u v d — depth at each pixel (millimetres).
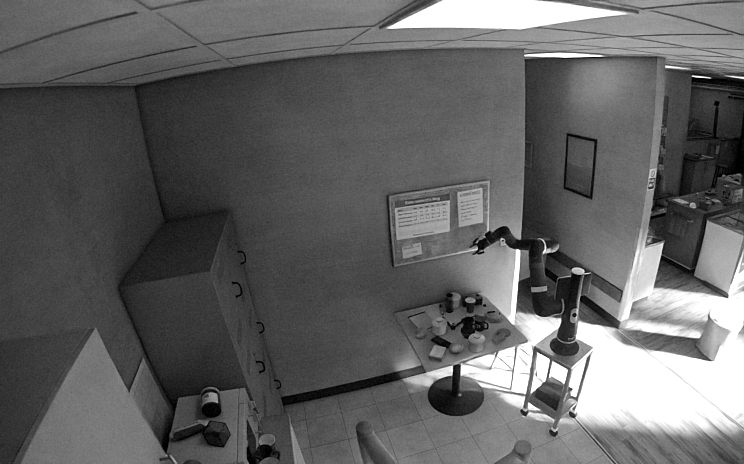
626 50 2305
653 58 2595
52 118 1115
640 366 3056
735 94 7911
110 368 794
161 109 2100
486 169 2828
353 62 2311
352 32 1385
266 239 2584
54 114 1129
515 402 2945
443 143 2666
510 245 2828
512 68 2588
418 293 3069
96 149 1473
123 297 1538
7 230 832
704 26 928
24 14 392
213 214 2379
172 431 1499
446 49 2424
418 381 3312
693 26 991
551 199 4429
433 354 2524
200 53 1329
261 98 2247
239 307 2147
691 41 1387
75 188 1263
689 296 3899
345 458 2602
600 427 2549
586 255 3972
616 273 3548
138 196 1938
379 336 3125
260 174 2417
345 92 2369
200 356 1745
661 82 2652
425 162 2683
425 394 3156
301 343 2957
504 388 3110
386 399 3142
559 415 2459
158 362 1697
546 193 4505
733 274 3621
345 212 2664
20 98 916
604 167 3475
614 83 3090
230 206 2437
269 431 1823
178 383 1767
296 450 1849
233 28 960
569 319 2331
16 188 891
